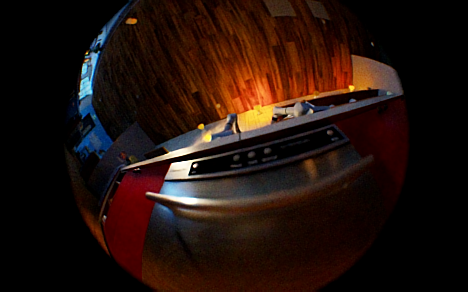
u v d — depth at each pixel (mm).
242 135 312
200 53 1322
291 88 1655
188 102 1925
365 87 838
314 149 185
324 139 189
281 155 211
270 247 90
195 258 90
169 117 2151
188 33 1042
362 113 183
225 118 2139
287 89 1679
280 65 1410
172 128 2360
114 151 1345
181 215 175
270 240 99
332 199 101
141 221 178
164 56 1259
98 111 1725
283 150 219
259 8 731
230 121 639
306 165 173
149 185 322
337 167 134
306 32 887
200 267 74
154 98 1816
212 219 156
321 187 86
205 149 328
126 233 119
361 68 704
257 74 1559
